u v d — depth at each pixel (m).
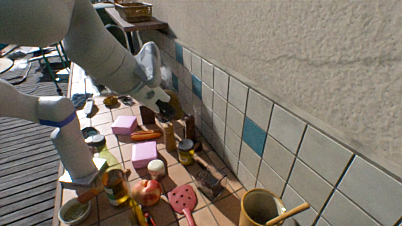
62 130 0.631
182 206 0.675
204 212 0.663
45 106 0.599
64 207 0.640
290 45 0.442
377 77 0.313
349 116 0.367
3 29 0.198
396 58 0.286
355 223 0.379
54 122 0.610
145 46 0.361
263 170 0.607
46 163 2.034
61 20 0.210
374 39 0.304
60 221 0.641
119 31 2.245
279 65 0.484
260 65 0.543
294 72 0.451
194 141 0.878
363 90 0.336
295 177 0.492
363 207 0.357
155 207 0.679
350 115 0.365
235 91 0.634
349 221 0.389
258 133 0.582
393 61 0.290
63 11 0.213
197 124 1.022
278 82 0.501
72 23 0.272
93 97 1.337
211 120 0.856
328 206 0.425
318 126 0.404
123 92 0.361
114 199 0.640
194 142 0.873
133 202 0.696
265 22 0.488
